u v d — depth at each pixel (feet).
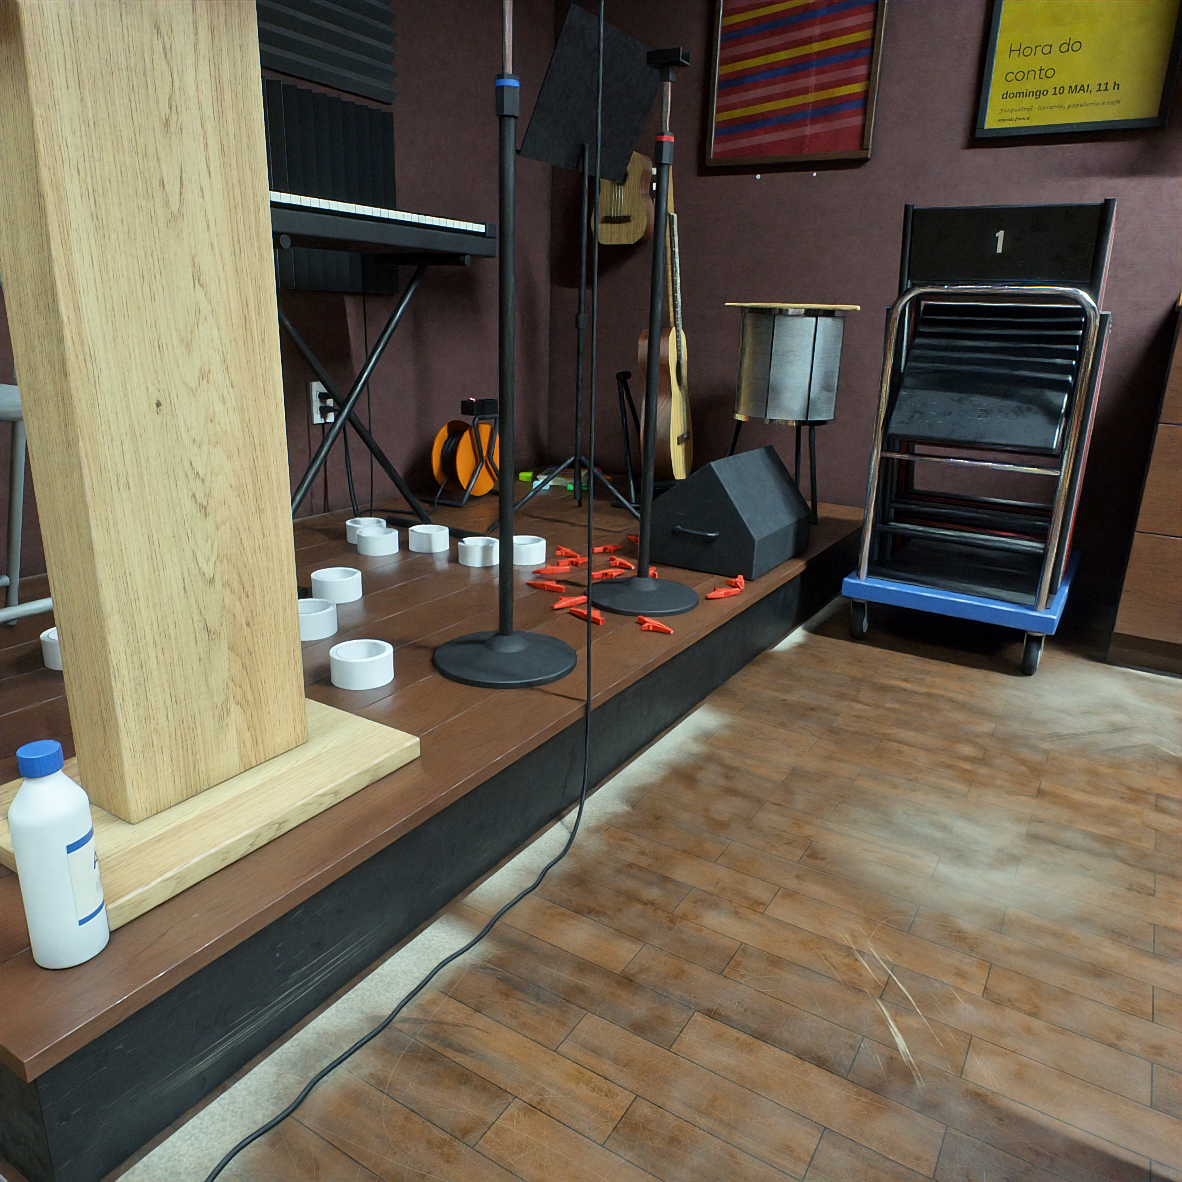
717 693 6.249
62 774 2.599
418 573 6.753
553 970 3.568
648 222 9.913
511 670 4.839
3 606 5.731
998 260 6.098
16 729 4.124
